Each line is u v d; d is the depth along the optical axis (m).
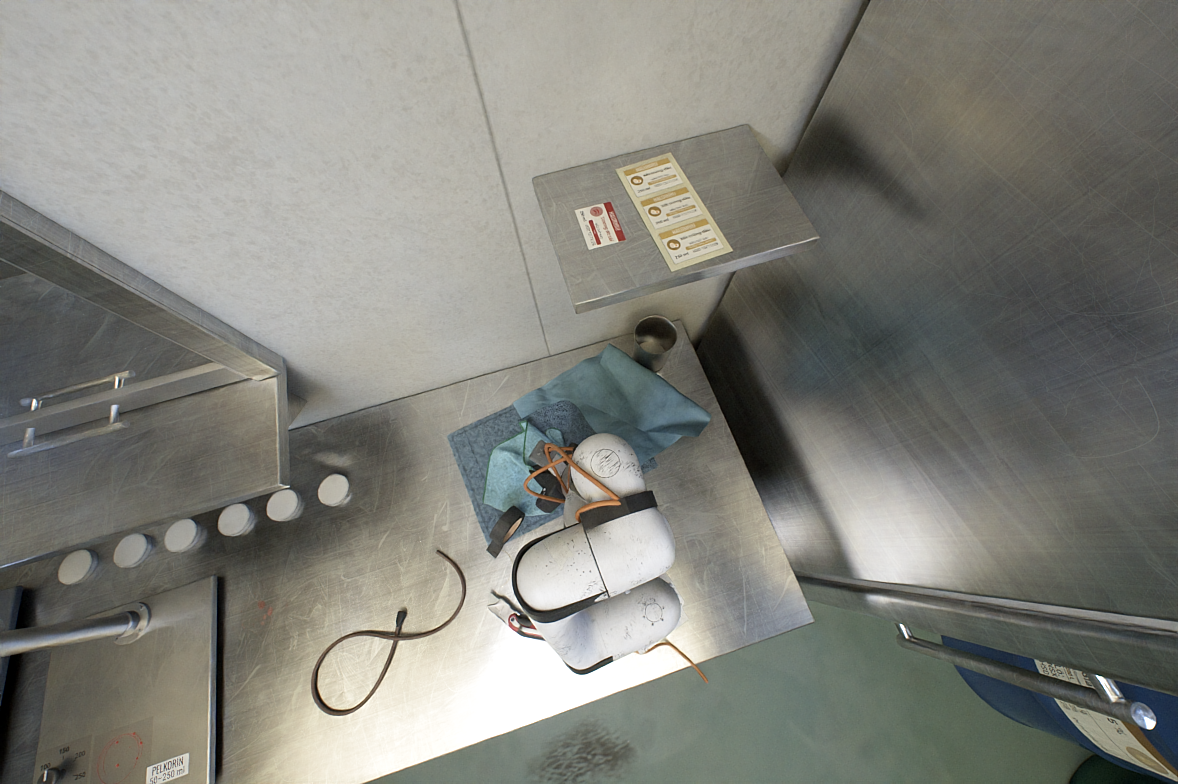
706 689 1.450
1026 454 0.390
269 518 0.878
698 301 0.978
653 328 0.946
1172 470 0.298
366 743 0.732
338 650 0.785
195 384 0.669
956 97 0.363
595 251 0.481
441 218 0.547
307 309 0.625
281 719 0.748
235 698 0.762
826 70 0.517
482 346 0.873
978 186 0.366
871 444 0.588
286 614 0.810
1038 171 0.323
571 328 0.915
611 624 0.540
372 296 0.641
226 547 0.859
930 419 0.482
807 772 1.359
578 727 1.421
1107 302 0.306
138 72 0.332
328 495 0.880
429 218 0.542
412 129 0.434
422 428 0.941
